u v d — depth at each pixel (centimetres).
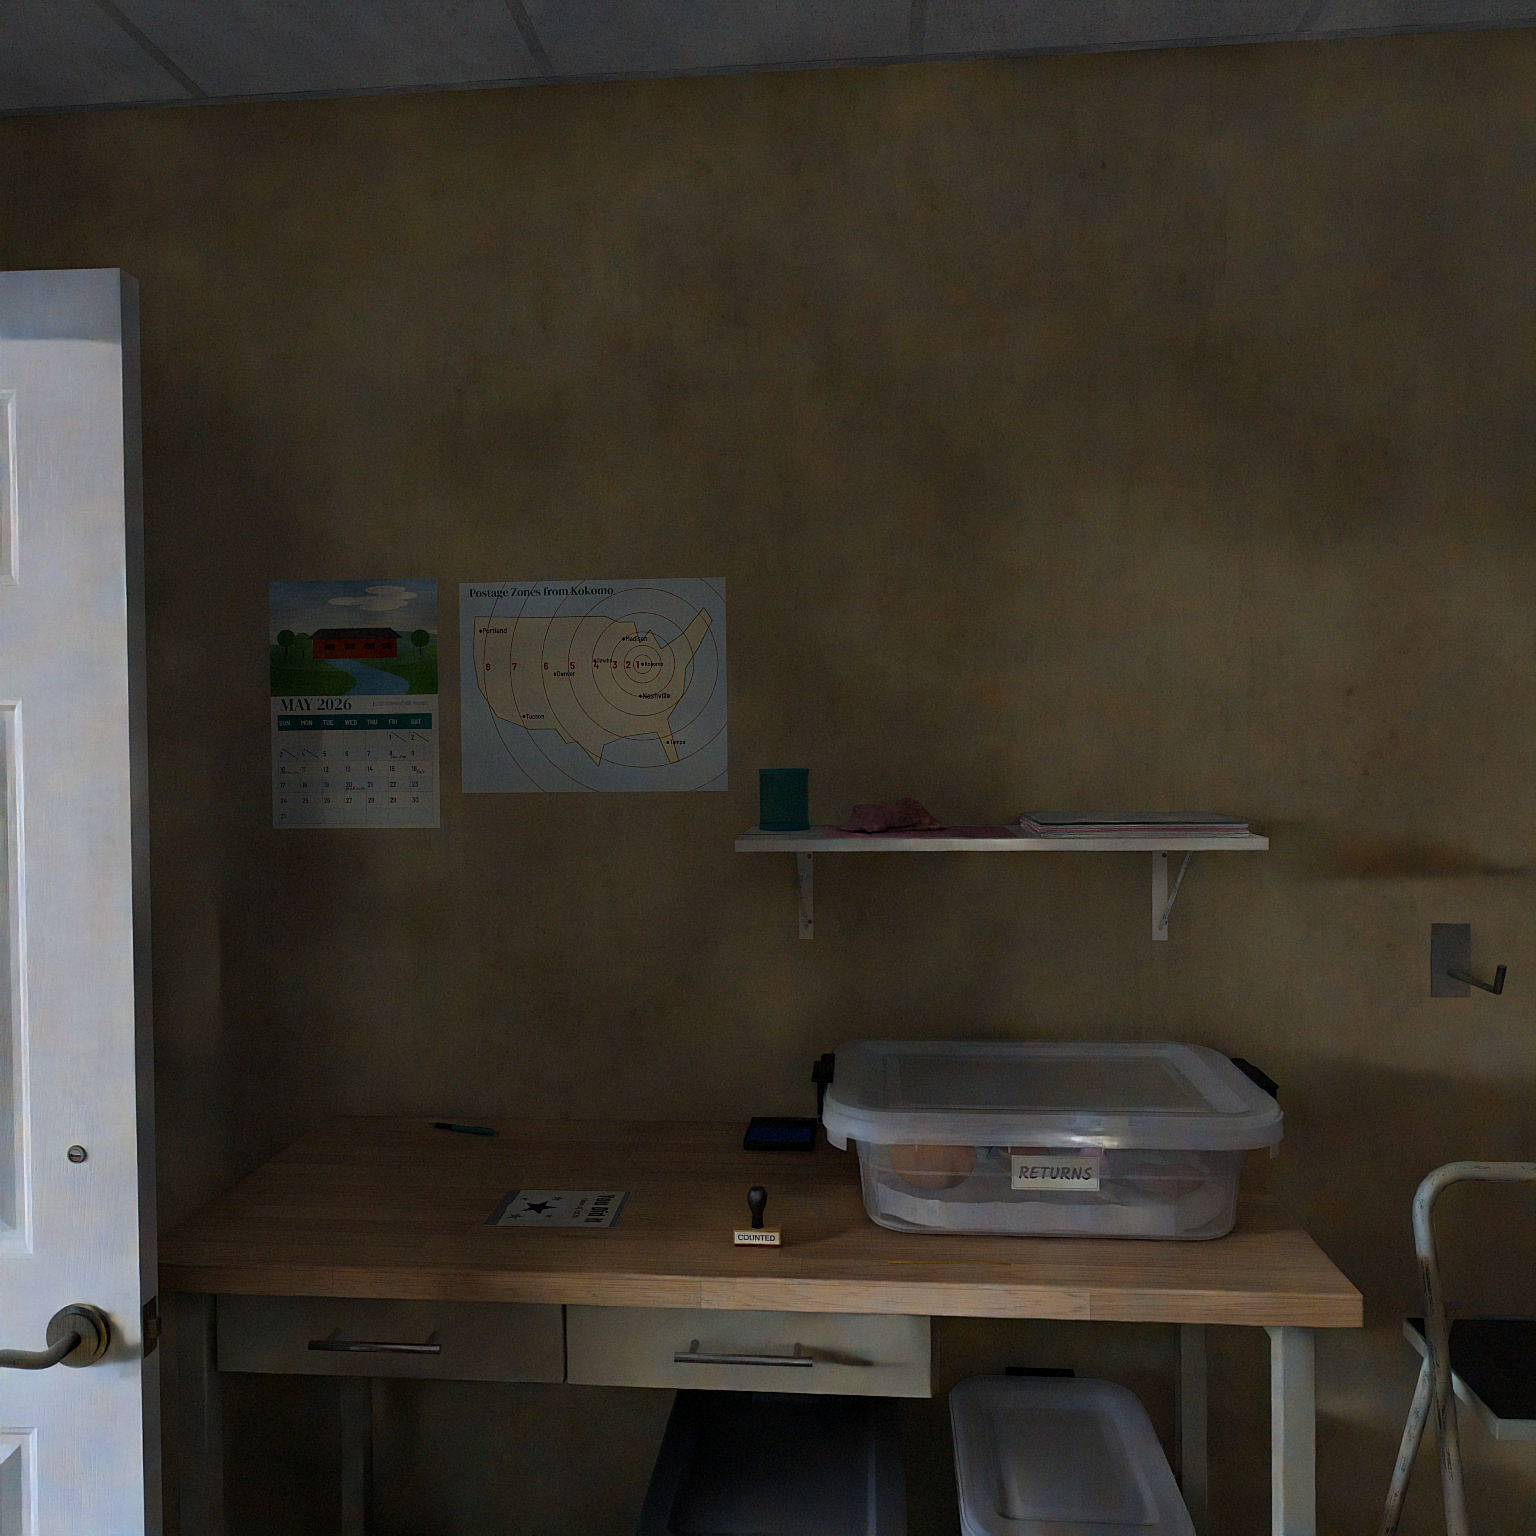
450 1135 202.0
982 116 201.6
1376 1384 199.5
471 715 210.8
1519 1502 197.8
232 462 214.0
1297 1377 145.8
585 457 208.4
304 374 212.5
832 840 178.8
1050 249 201.0
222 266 213.5
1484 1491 198.3
